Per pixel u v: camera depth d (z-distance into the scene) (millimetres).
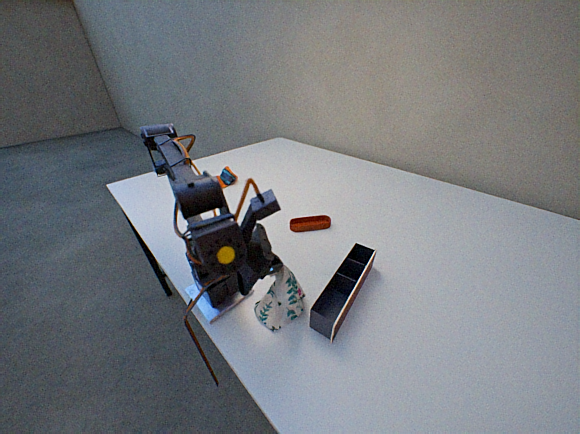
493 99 932
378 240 764
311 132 1690
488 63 898
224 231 305
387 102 1232
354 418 378
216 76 2239
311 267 667
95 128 6046
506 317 524
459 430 361
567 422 363
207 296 527
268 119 1963
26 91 4936
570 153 839
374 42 1155
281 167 1317
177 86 2930
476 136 1022
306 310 550
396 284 611
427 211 909
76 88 5488
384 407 390
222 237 305
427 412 382
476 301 562
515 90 876
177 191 330
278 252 722
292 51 1517
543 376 421
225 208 361
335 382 423
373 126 1342
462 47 932
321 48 1367
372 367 443
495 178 1035
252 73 1869
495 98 926
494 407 385
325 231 809
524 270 643
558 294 572
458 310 542
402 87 1151
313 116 1617
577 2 694
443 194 1025
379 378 427
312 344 482
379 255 704
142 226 848
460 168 1118
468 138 1046
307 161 1392
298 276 639
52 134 5502
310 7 1309
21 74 4790
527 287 593
